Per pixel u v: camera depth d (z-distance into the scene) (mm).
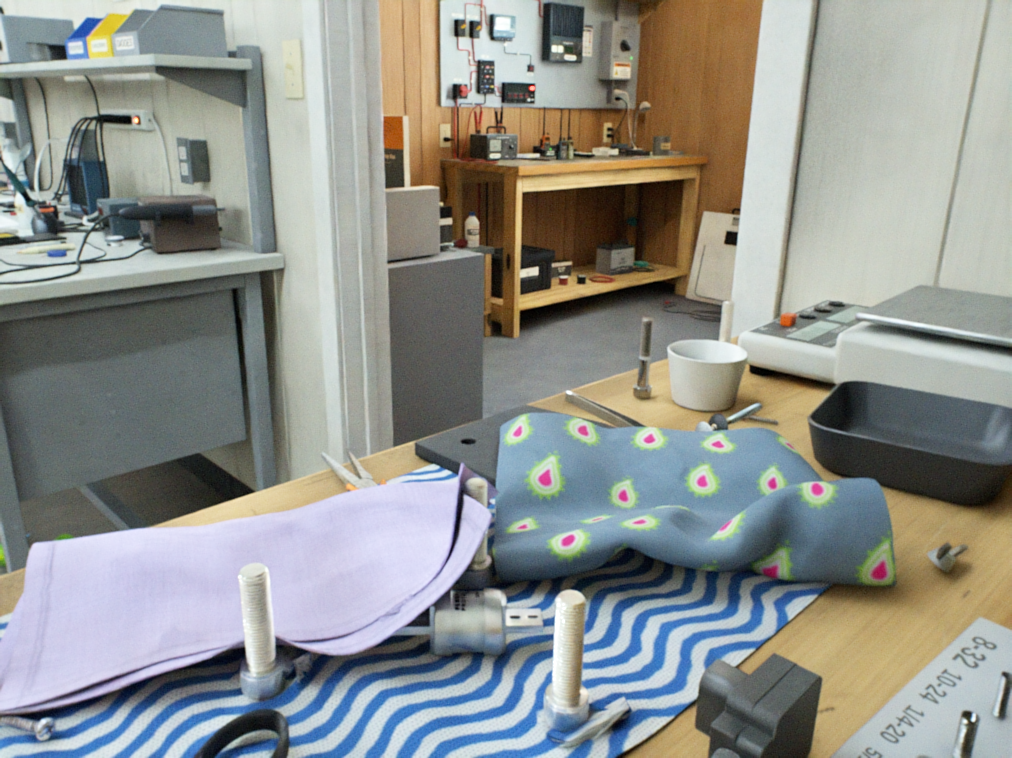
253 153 1829
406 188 2309
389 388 1925
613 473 523
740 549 409
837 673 364
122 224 2046
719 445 546
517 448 531
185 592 395
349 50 1643
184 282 1791
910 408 625
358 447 1903
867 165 917
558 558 411
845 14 901
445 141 4282
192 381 1903
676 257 5286
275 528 450
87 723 327
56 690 336
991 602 419
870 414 641
